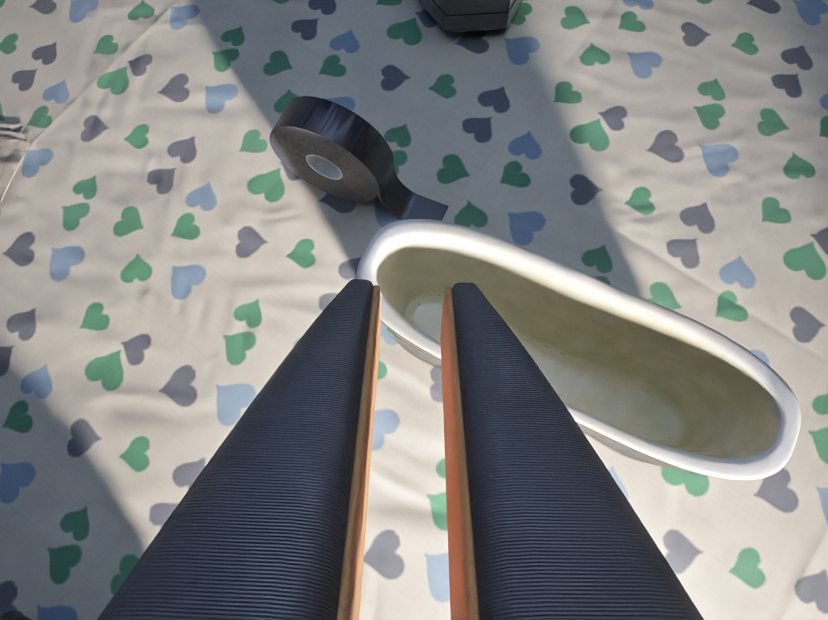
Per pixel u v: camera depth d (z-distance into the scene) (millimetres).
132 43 467
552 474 61
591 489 60
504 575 53
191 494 59
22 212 423
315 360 76
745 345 364
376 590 332
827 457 340
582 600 50
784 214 391
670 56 435
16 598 340
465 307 87
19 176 433
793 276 377
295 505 57
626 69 434
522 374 75
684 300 376
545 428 67
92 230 415
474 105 430
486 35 450
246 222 410
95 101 451
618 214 397
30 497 358
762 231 388
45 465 364
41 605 338
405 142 423
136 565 53
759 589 321
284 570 52
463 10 418
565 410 70
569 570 52
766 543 328
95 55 466
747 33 439
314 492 59
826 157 402
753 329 367
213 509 56
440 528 341
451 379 76
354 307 86
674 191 400
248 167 424
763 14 444
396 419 362
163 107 445
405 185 412
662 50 438
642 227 393
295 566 52
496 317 85
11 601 339
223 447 64
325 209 410
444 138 423
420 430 359
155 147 434
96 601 337
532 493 59
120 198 422
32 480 361
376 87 440
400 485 349
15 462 366
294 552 53
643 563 53
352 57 450
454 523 64
